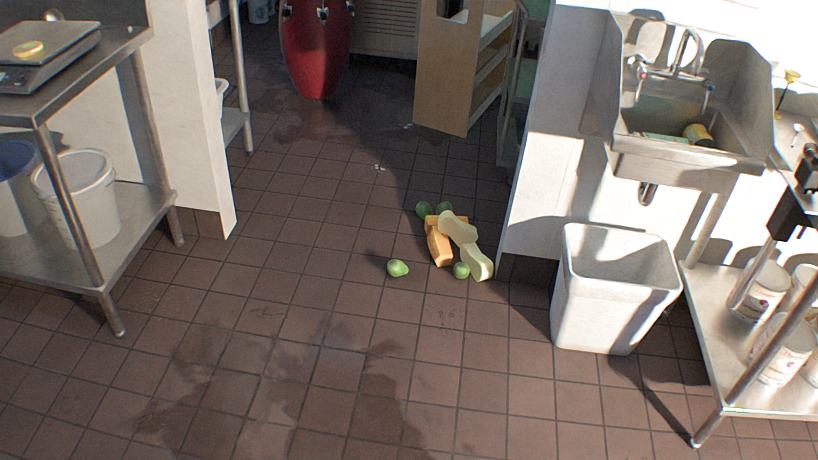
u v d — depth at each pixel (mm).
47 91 1272
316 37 2807
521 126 2761
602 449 1618
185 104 1822
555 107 1662
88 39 1437
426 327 1951
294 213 2378
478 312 2022
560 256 2040
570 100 1640
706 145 1444
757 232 1845
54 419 1526
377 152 2794
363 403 1696
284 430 1600
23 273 1633
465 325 1970
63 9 1603
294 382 1733
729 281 1860
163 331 1837
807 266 1687
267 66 3505
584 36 1507
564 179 1824
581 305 1739
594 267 1932
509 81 2401
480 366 1837
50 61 1301
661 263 1810
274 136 2846
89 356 1721
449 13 4560
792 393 1490
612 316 1758
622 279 1947
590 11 1458
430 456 1574
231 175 2558
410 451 1582
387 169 2684
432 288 2099
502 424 1671
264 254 2170
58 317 1830
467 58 2685
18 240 1747
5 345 1706
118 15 1604
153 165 2012
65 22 1463
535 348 1910
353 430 1621
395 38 3329
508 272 2120
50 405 1561
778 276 1636
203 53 1761
